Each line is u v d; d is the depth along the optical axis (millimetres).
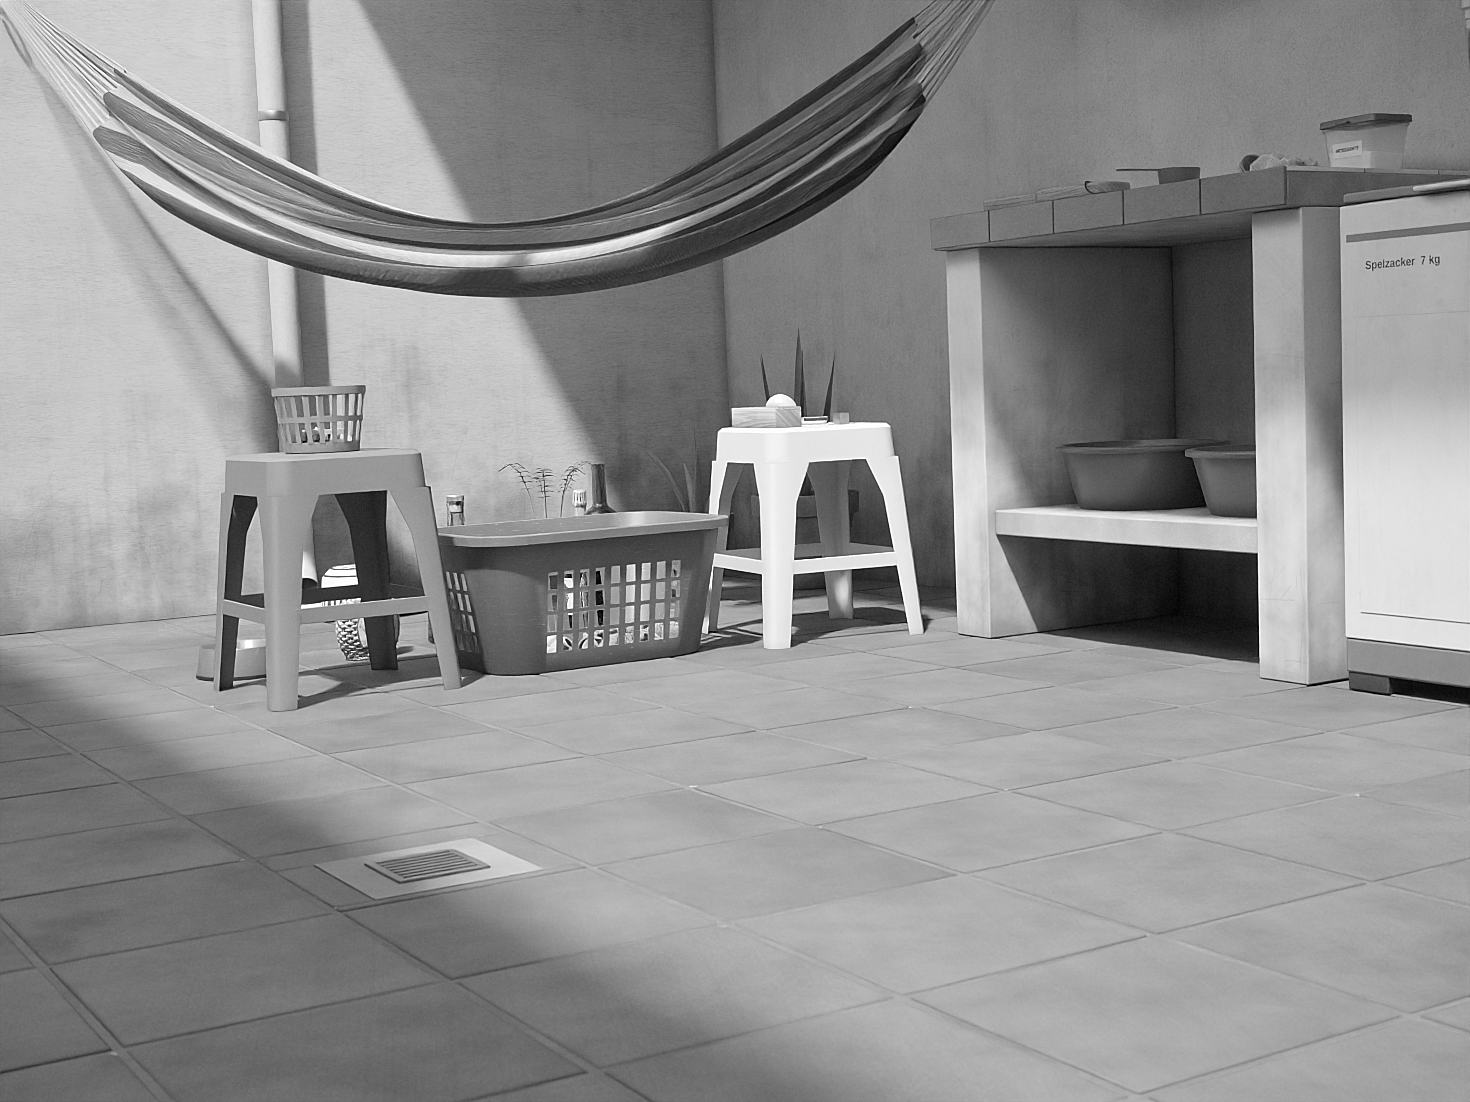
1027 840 2270
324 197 4519
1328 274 3226
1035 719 3048
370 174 5171
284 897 2151
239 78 4977
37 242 4745
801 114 4376
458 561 3756
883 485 4062
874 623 4297
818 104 4372
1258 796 2453
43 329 4763
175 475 4948
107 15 4800
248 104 4993
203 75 4930
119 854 2387
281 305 4978
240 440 5029
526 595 3695
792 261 5427
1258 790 2488
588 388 5538
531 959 1880
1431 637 3050
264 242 4393
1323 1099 1444
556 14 5423
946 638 4014
